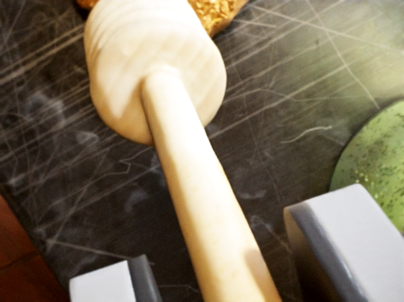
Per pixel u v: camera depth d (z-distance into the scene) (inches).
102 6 5.62
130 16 5.04
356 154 8.32
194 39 4.89
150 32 4.83
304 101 9.19
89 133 9.36
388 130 8.01
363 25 8.96
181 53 4.89
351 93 9.15
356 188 2.85
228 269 2.92
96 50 5.08
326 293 2.63
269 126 9.27
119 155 9.41
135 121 5.02
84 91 9.23
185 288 9.80
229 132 9.30
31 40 9.11
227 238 3.10
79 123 9.33
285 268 9.70
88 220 9.62
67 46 9.11
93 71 4.91
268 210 9.53
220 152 9.37
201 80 4.98
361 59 9.05
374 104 9.17
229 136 9.32
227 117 9.26
